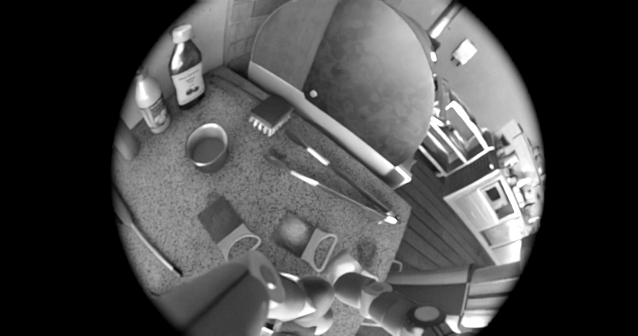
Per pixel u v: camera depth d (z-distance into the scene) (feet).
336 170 1.257
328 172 1.293
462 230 6.290
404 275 2.606
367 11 0.655
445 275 1.830
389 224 1.306
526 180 3.822
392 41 0.734
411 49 0.714
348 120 1.309
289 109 1.243
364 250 1.144
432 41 2.518
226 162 1.036
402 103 0.990
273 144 1.220
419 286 2.130
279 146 1.231
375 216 1.288
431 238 5.329
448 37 3.798
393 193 1.448
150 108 0.662
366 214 1.267
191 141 0.873
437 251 5.216
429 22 3.778
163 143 0.873
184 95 0.909
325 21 0.835
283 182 1.136
